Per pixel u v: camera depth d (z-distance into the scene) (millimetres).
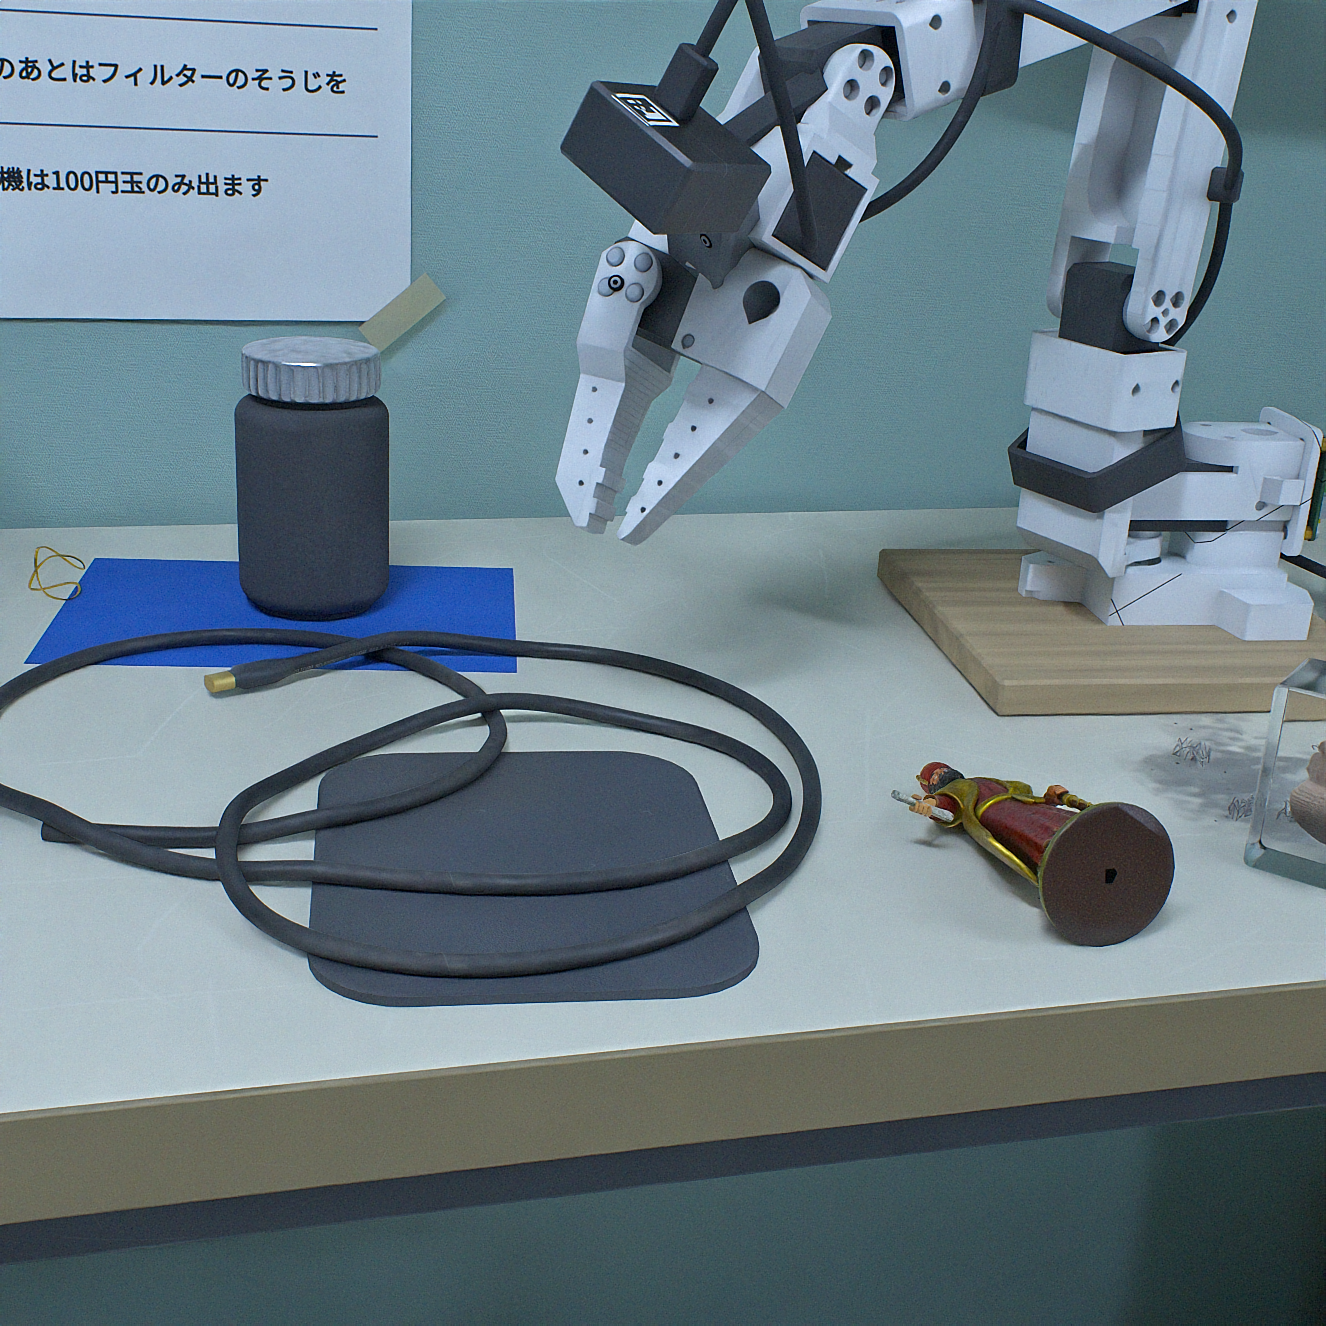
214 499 836
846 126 551
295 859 521
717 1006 459
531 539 829
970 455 928
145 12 753
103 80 759
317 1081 418
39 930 476
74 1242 451
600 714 622
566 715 634
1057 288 685
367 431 688
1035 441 702
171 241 788
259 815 547
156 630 690
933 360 904
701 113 517
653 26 811
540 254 834
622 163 493
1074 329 679
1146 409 666
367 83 786
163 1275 979
